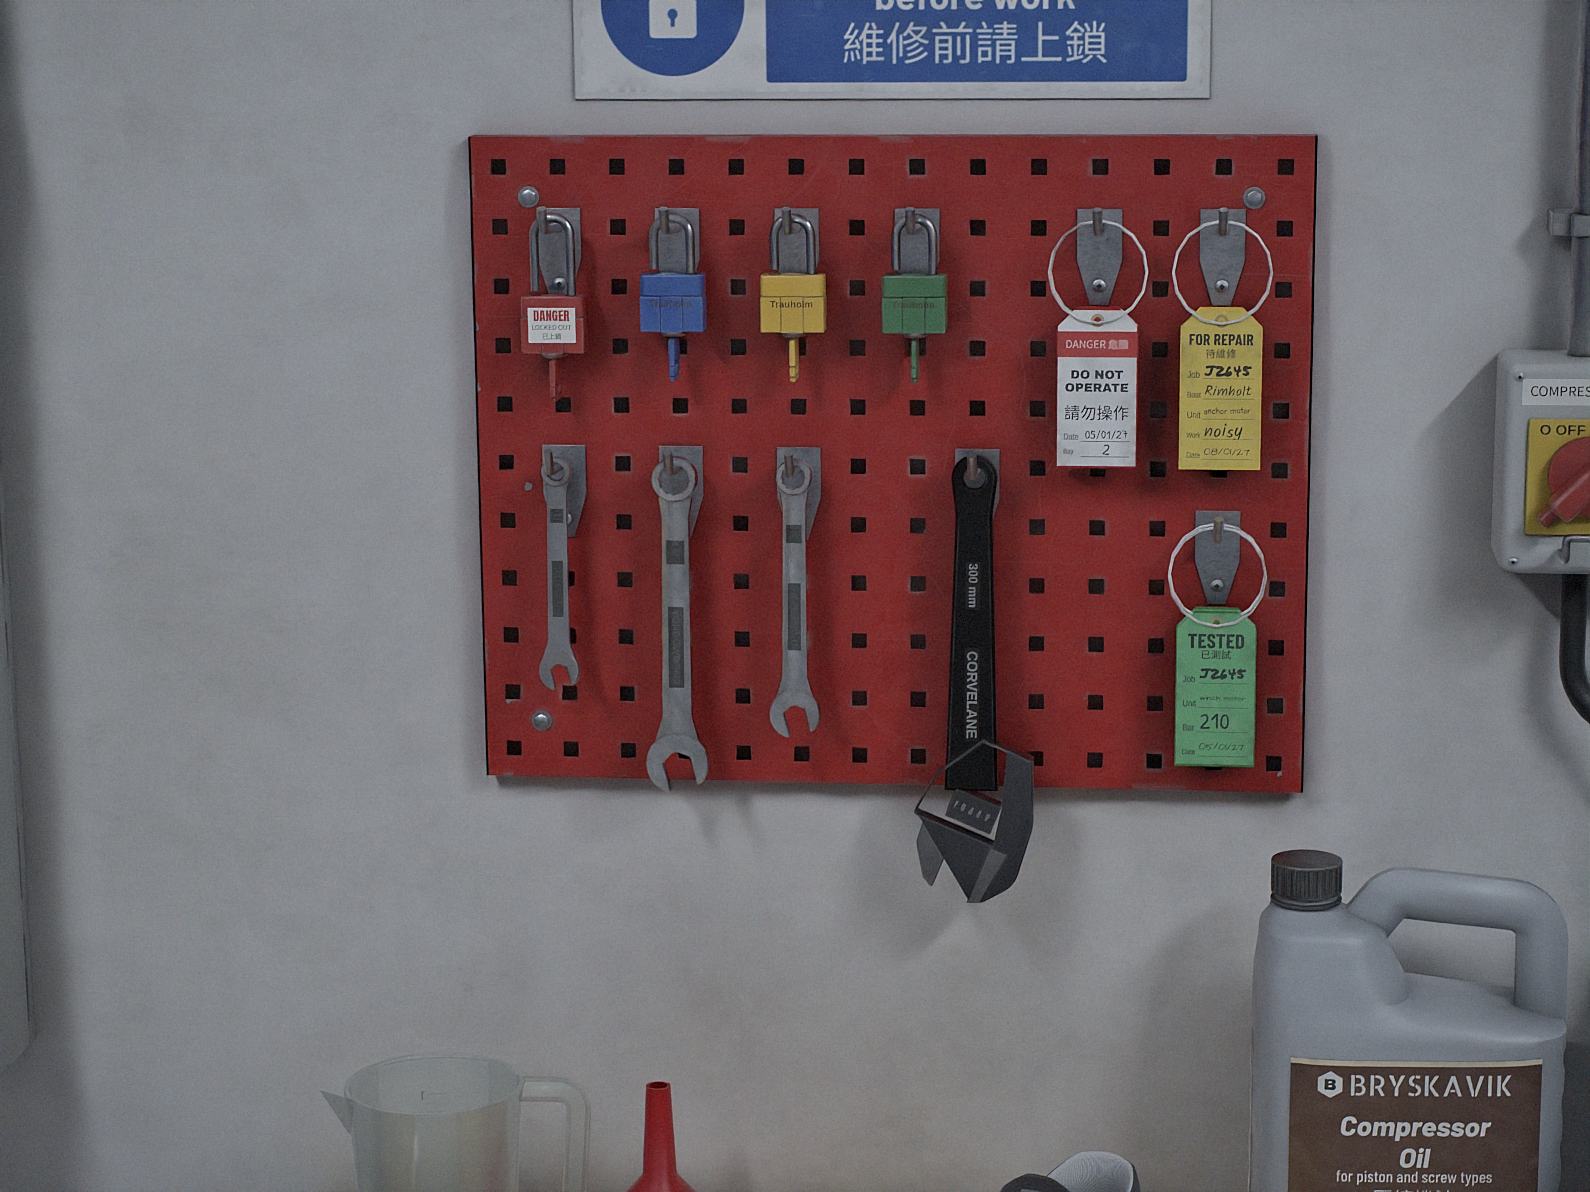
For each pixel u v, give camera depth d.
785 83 2.121
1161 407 2.139
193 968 2.294
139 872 2.285
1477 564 2.136
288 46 2.157
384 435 2.202
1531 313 2.100
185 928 2.289
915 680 2.175
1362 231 2.102
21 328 2.216
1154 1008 2.220
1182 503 2.131
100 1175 2.334
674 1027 2.262
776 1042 2.256
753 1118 2.269
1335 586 2.149
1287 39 2.083
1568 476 2.036
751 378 2.148
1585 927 2.175
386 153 2.164
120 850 2.283
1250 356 2.075
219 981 2.294
